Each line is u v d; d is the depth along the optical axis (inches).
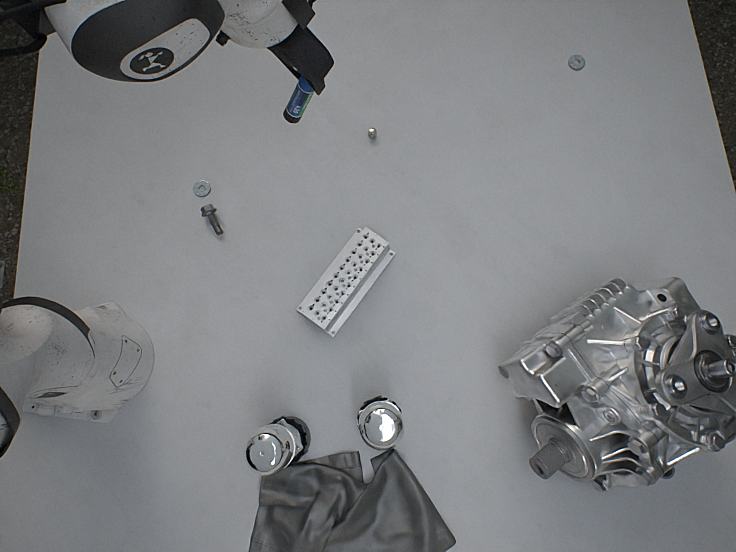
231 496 28.79
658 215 32.36
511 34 35.70
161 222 32.77
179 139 34.15
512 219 32.45
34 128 34.52
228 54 35.66
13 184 64.51
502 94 34.59
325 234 32.40
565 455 24.40
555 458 24.21
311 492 28.33
